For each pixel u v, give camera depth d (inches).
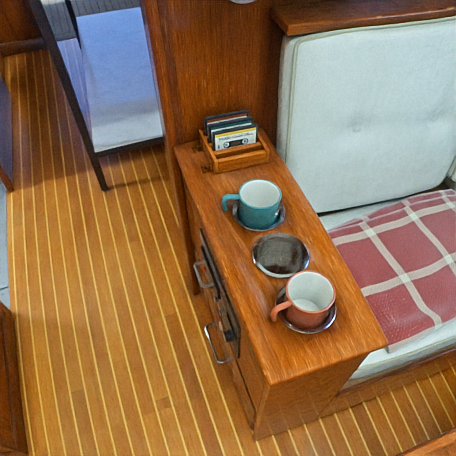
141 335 53.06
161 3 21.24
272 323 24.75
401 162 33.84
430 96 28.30
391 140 31.22
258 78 28.42
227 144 29.64
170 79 26.10
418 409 49.27
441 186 47.92
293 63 24.55
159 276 56.96
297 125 28.75
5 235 60.49
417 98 28.10
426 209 38.62
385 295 34.23
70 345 52.35
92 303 55.05
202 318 54.20
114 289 56.02
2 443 40.79
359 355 24.22
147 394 49.72
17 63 83.96
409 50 24.67
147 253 58.67
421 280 34.80
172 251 58.83
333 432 48.03
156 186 64.63
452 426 48.33
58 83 79.67
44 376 50.46
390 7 23.78
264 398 28.78
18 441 44.55
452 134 33.05
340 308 25.27
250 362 29.97
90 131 71.55
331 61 24.38
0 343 48.22
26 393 49.45
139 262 57.98
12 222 61.66
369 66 25.03
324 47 23.57
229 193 29.31
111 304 55.00
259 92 29.68
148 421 48.32
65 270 57.42
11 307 54.77
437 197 39.59
